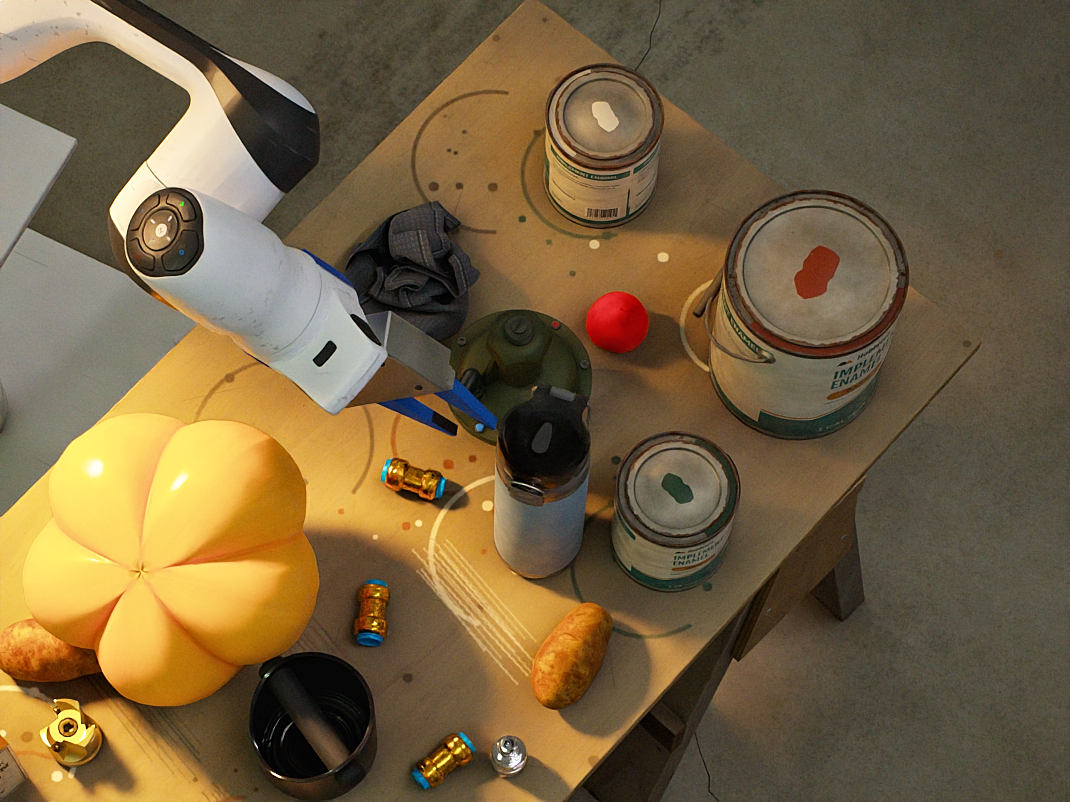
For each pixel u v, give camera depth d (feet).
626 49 11.585
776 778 10.571
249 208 6.864
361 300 8.426
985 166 11.421
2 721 8.103
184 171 6.809
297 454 8.381
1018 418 11.059
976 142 11.456
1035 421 11.055
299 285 6.789
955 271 11.266
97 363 11.062
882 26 11.629
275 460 7.705
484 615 8.220
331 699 8.106
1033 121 11.490
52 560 7.681
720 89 11.527
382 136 11.445
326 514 8.319
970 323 11.192
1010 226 11.333
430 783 7.979
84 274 11.188
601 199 8.449
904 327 8.532
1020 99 11.523
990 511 10.930
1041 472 10.985
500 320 7.940
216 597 7.567
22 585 8.239
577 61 8.823
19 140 9.385
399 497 8.339
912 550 10.875
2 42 6.852
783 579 8.783
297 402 8.436
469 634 8.200
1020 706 10.671
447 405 8.437
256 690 7.827
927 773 10.582
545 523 7.784
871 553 10.869
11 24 6.838
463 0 11.654
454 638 8.196
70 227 11.300
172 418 7.883
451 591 8.243
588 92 8.342
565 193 8.500
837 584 9.991
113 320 11.123
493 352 7.951
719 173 8.698
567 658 7.986
